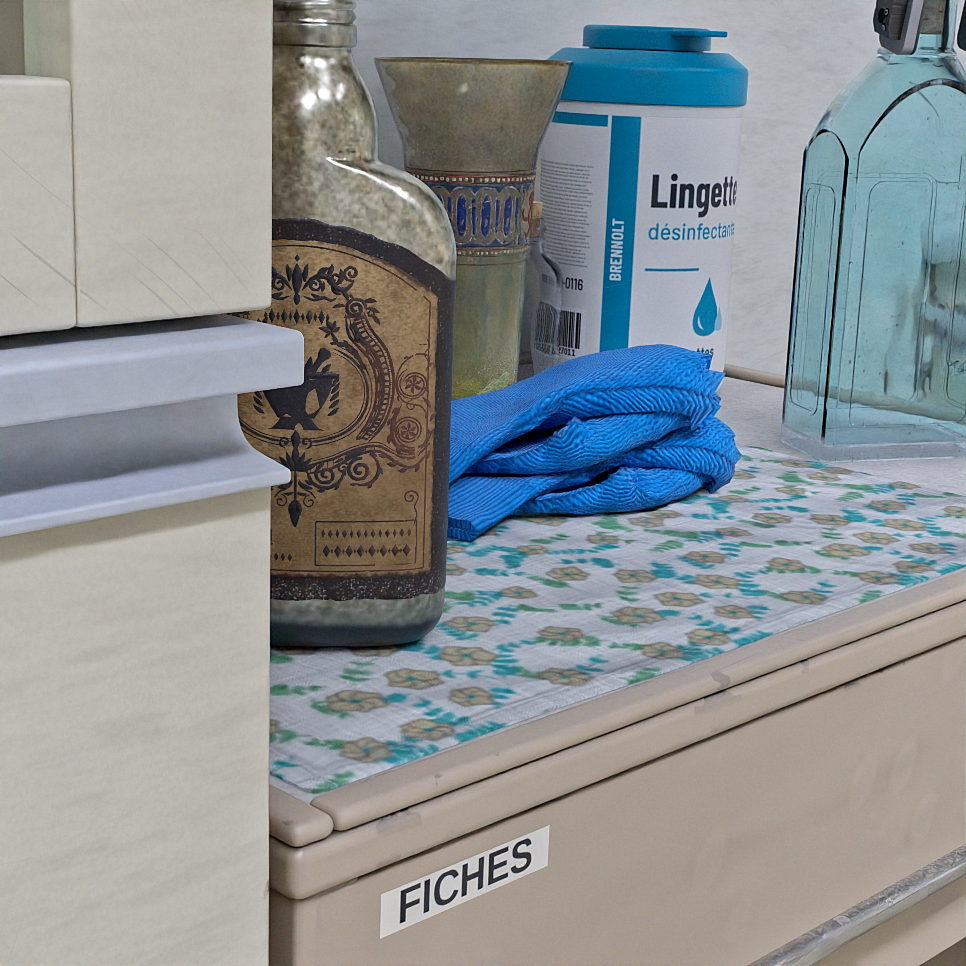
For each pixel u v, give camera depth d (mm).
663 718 489
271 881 406
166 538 343
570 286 903
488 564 614
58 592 328
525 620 557
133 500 329
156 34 319
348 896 418
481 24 946
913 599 580
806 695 539
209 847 367
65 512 319
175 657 351
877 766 586
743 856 538
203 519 349
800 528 676
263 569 362
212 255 337
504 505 652
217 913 373
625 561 624
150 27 318
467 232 798
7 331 310
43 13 313
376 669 509
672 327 897
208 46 327
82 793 341
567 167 892
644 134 870
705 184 885
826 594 595
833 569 624
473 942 455
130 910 356
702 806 517
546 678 507
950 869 570
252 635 364
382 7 895
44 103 306
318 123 478
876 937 610
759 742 532
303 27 477
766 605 580
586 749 467
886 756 589
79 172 314
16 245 307
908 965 632
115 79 315
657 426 679
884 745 586
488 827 451
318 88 478
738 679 510
